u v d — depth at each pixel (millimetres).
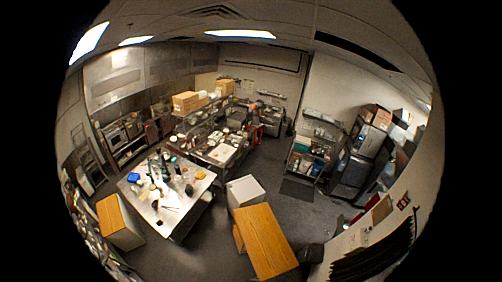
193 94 2319
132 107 3325
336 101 2786
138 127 3161
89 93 1187
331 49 1725
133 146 3391
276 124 4797
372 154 2457
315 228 2380
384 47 552
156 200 1637
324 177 3614
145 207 1522
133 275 706
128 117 2960
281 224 2483
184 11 744
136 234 1368
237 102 5403
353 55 1458
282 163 4111
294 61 4215
